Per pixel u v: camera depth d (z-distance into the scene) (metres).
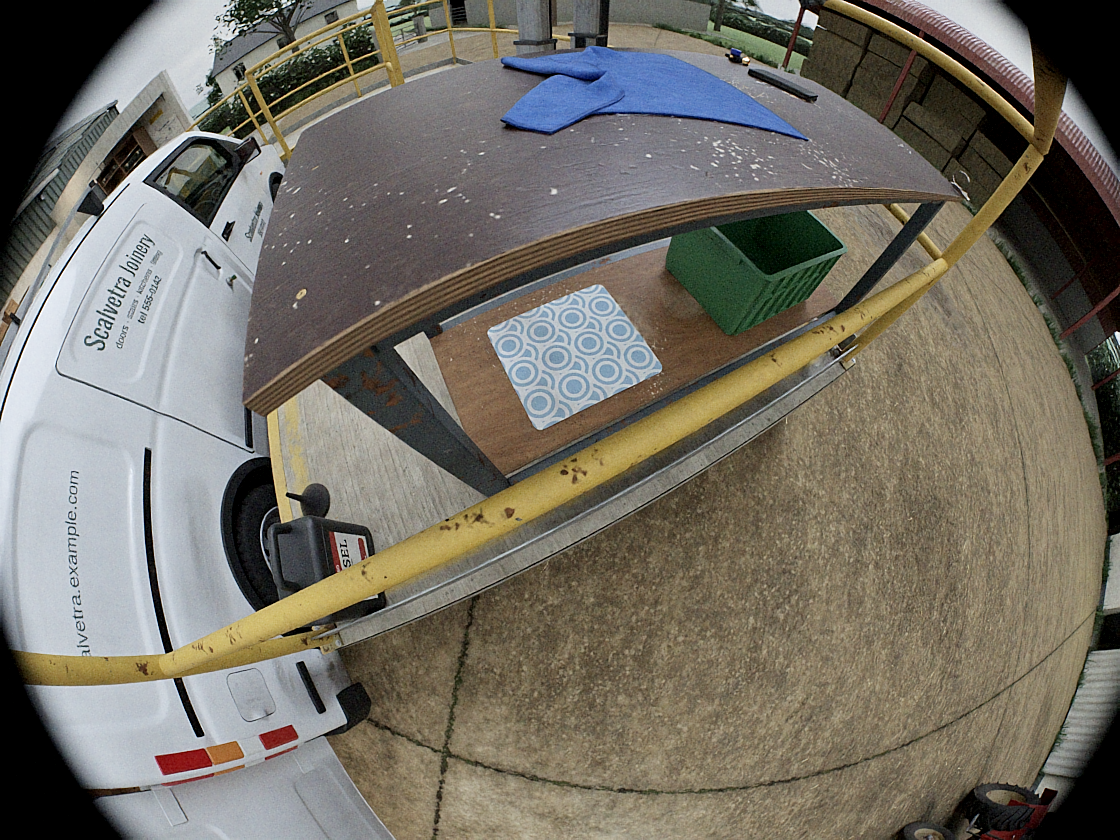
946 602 1.248
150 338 0.525
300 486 0.892
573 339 0.751
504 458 0.665
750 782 1.019
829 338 0.373
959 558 1.337
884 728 1.019
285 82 4.829
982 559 1.308
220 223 0.945
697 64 0.316
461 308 0.192
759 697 1.196
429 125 0.201
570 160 0.168
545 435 0.681
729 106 0.225
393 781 1.003
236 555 0.715
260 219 1.385
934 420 1.675
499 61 0.296
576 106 0.196
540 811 0.999
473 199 0.154
